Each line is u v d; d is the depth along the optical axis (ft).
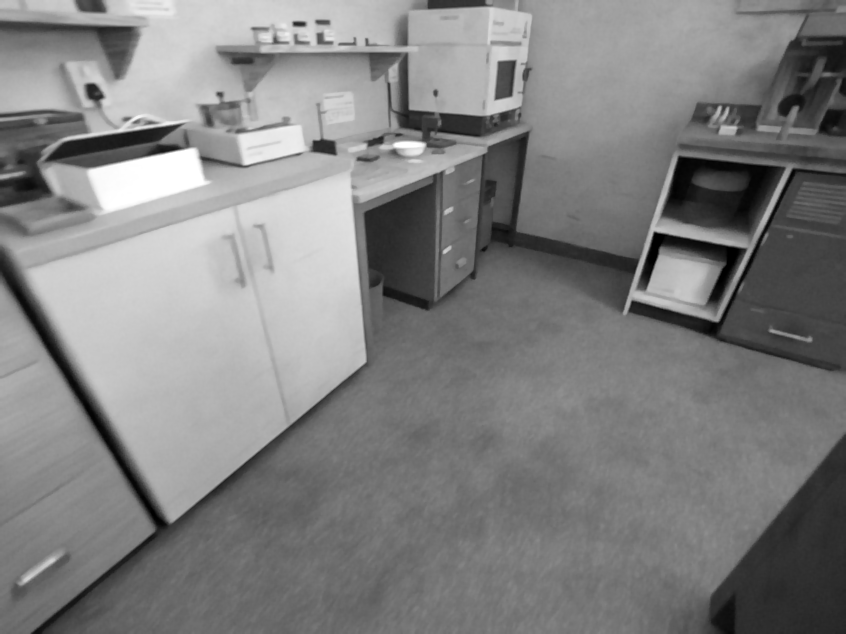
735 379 5.835
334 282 4.685
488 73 6.553
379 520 4.079
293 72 5.725
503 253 9.420
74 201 2.964
